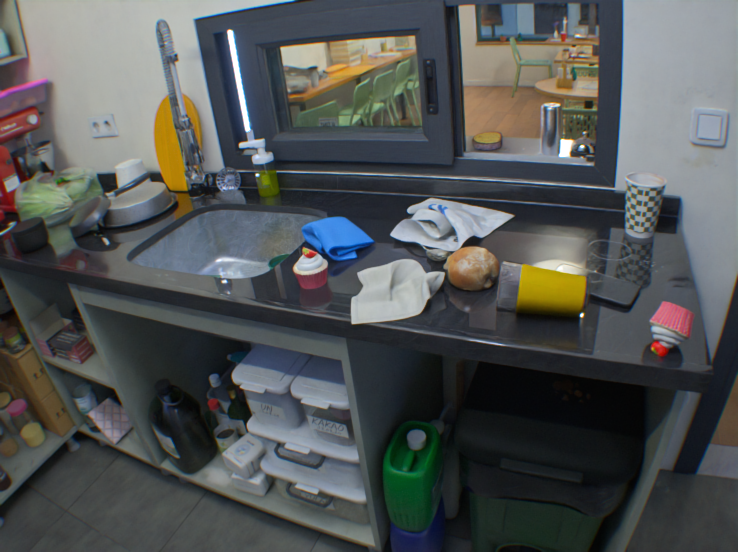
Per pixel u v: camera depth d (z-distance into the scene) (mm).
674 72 985
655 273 923
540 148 1486
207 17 1388
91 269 1224
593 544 1337
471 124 5482
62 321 1735
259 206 1462
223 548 1476
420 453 1193
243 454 1484
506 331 831
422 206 1221
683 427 1408
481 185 1295
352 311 932
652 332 736
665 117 1041
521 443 1012
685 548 1250
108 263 1242
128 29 1508
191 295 1057
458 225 1086
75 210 1668
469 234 1072
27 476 1626
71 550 1464
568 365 769
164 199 1520
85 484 1725
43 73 1771
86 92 1723
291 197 1481
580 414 1039
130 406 1512
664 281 895
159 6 1421
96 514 1602
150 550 1473
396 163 1395
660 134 1065
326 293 998
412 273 992
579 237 1082
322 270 1003
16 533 1515
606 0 980
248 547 1476
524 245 1077
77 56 1654
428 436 1235
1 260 1397
